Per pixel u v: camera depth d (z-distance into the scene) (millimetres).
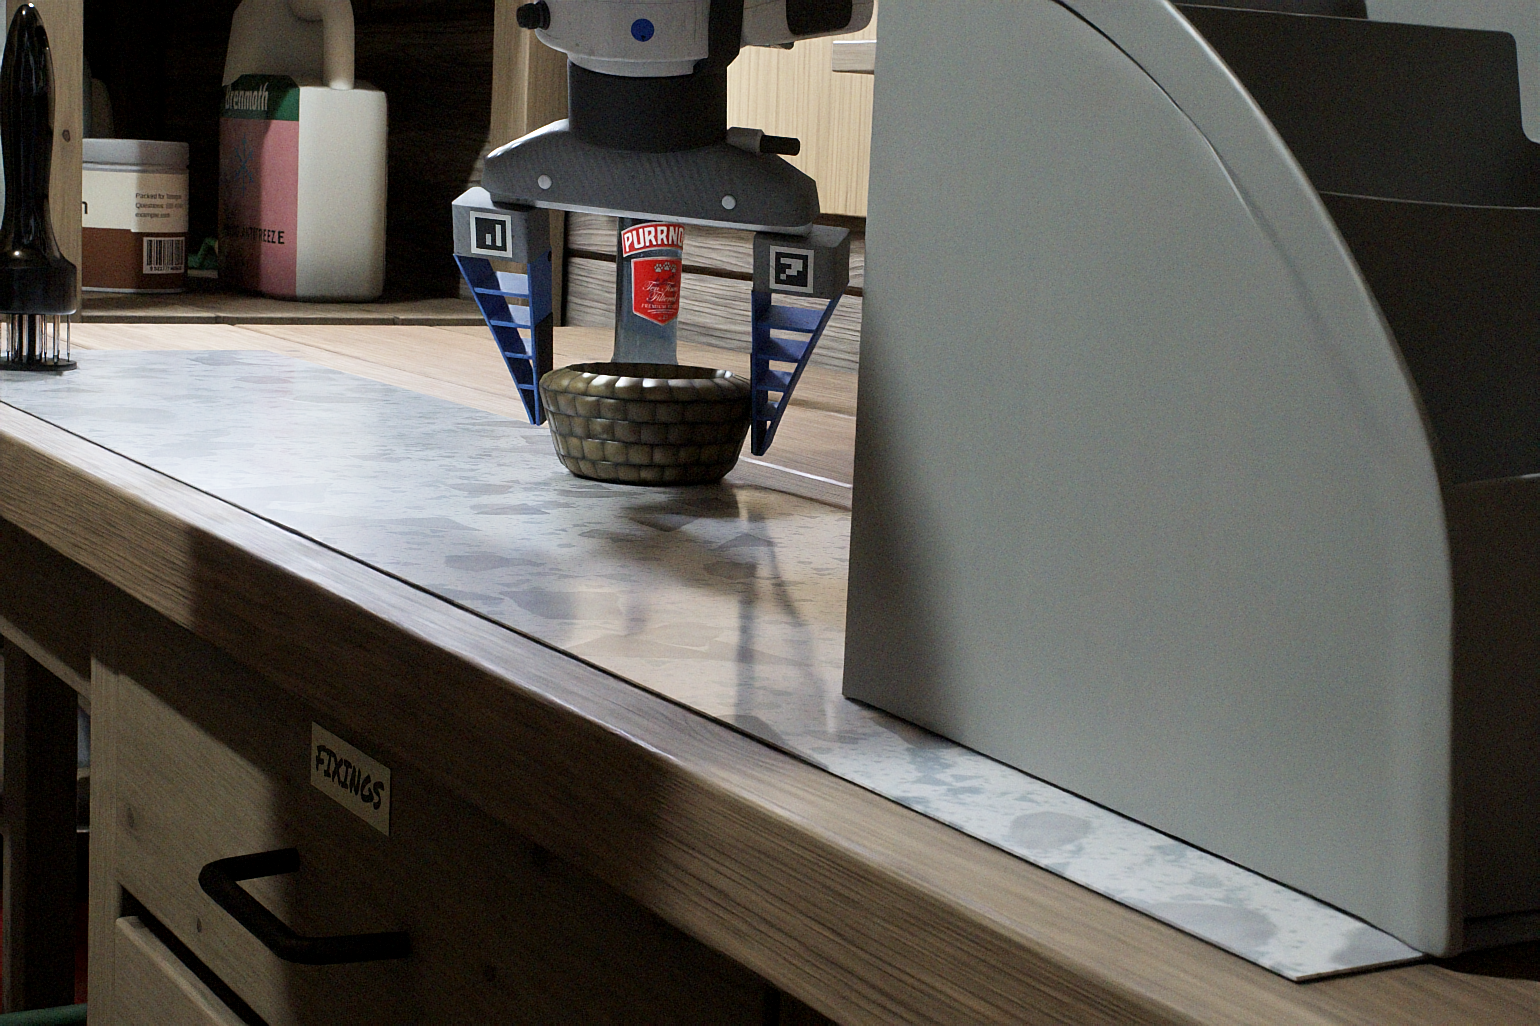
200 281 2178
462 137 2116
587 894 668
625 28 925
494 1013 723
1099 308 531
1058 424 545
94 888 1092
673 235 1437
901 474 605
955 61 578
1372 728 459
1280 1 665
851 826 518
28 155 1328
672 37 927
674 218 993
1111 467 528
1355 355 457
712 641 697
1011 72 558
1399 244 513
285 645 787
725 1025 605
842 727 600
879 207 610
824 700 629
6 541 1247
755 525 916
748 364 1615
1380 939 454
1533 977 442
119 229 1971
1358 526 461
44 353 1357
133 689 1025
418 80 2193
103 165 1964
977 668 577
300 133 1954
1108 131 526
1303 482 474
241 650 823
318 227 1969
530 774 633
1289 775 480
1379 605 457
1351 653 464
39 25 1327
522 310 1043
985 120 568
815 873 515
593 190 988
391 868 788
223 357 1469
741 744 584
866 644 622
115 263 1974
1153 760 518
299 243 1967
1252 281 486
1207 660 502
